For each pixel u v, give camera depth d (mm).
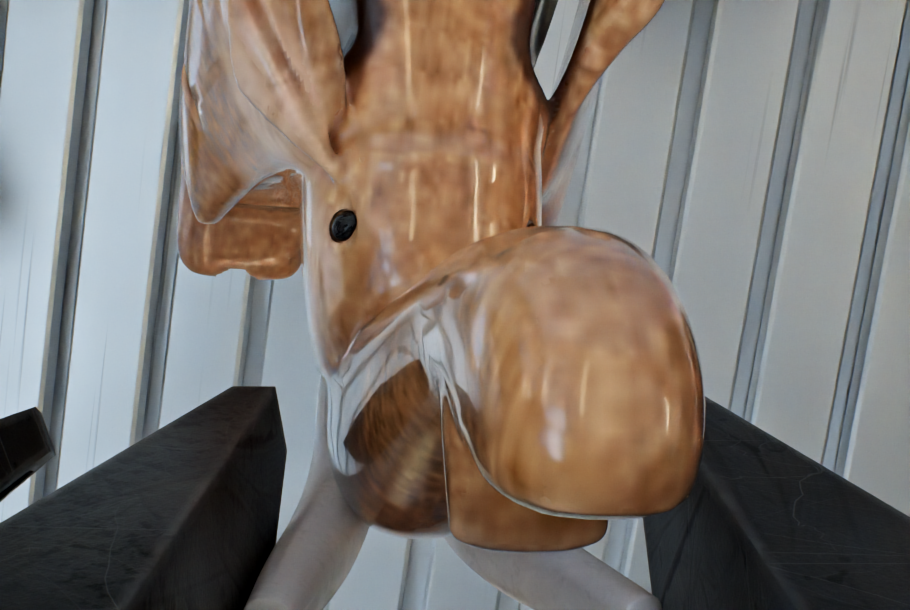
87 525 80
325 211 120
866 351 390
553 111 131
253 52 113
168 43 391
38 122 397
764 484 89
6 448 122
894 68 379
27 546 76
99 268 401
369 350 109
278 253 201
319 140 116
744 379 404
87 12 397
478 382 72
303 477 405
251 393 118
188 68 140
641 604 107
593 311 67
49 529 80
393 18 118
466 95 118
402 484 109
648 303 69
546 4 150
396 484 110
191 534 83
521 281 70
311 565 109
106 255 400
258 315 412
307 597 104
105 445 408
